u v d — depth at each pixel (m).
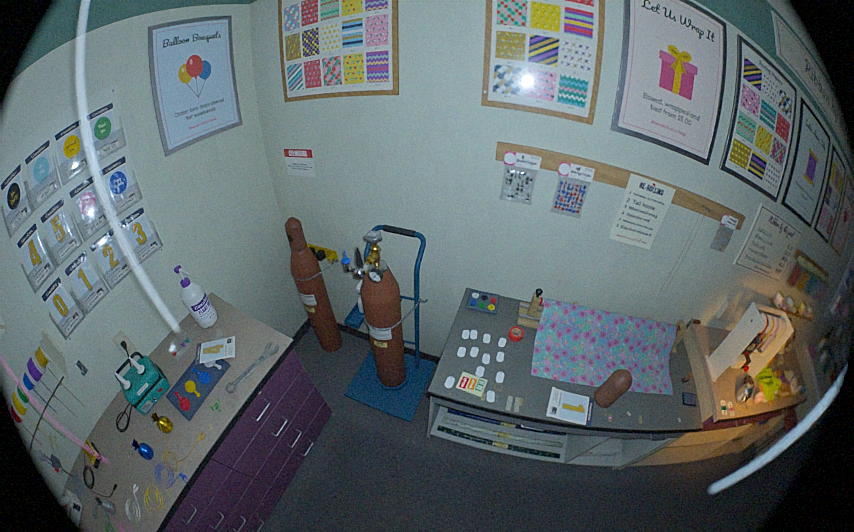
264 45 0.979
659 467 0.957
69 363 0.341
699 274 0.832
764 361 0.491
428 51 0.827
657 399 0.756
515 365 0.996
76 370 0.372
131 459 0.380
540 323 1.096
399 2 0.740
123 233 0.647
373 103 1.011
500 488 1.134
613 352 0.981
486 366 1.000
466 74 0.835
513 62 0.749
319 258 1.589
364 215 1.353
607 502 0.899
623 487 0.946
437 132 0.996
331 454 1.304
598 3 0.513
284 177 1.409
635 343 0.957
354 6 0.779
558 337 1.068
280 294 1.726
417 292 1.286
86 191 0.441
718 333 0.856
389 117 1.025
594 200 0.908
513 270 1.219
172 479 0.413
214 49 0.807
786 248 0.467
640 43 0.528
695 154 0.621
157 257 0.836
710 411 0.578
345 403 1.604
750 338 0.503
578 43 0.628
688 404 0.675
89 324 0.484
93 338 0.500
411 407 1.486
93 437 0.326
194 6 0.588
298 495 1.049
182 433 0.572
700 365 0.782
